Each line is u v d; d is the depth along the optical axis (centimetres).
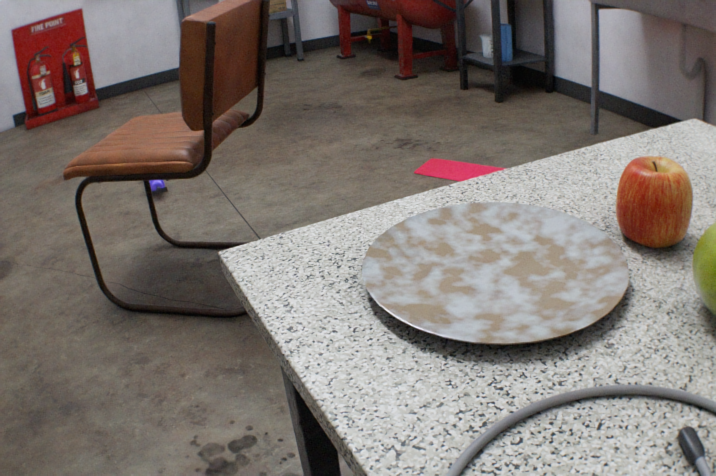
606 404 35.2
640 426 33.0
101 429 141.1
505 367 39.6
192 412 145.8
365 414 37.1
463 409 36.6
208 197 259.6
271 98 390.2
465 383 38.7
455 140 292.8
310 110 356.9
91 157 165.5
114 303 187.6
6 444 135.4
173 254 218.1
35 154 353.9
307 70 451.9
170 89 452.1
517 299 45.0
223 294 192.1
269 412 144.5
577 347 40.4
